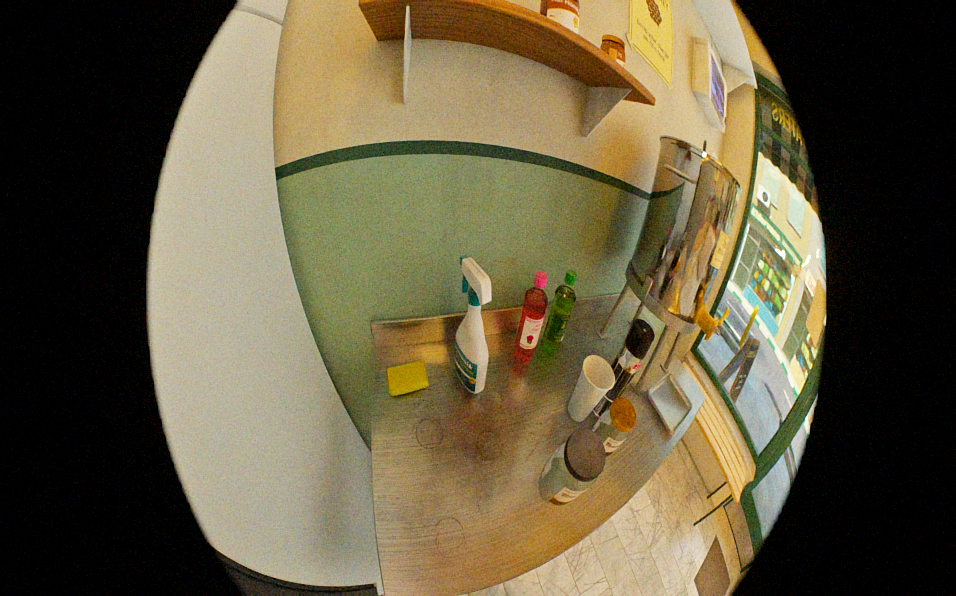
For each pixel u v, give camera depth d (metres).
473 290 0.438
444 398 0.520
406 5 0.159
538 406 0.534
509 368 0.615
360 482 0.621
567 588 0.571
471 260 0.449
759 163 2.476
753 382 1.387
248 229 0.203
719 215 0.296
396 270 0.516
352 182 0.383
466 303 0.630
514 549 0.287
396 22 0.200
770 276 2.973
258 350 0.230
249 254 0.212
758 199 3.076
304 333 0.429
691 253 0.382
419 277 0.546
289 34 0.140
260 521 0.098
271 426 0.227
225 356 0.135
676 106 0.469
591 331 0.770
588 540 0.758
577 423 0.501
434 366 0.585
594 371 0.502
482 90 0.374
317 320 0.498
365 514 0.565
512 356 0.648
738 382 0.954
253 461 0.145
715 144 0.610
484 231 0.540
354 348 0.583
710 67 0.274
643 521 0.759
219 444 0.076
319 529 0.261
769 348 2.135
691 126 0.525
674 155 0.368
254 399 0.194
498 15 0.197
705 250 0.351
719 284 0.897
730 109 0.463
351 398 0.681
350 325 0.543
